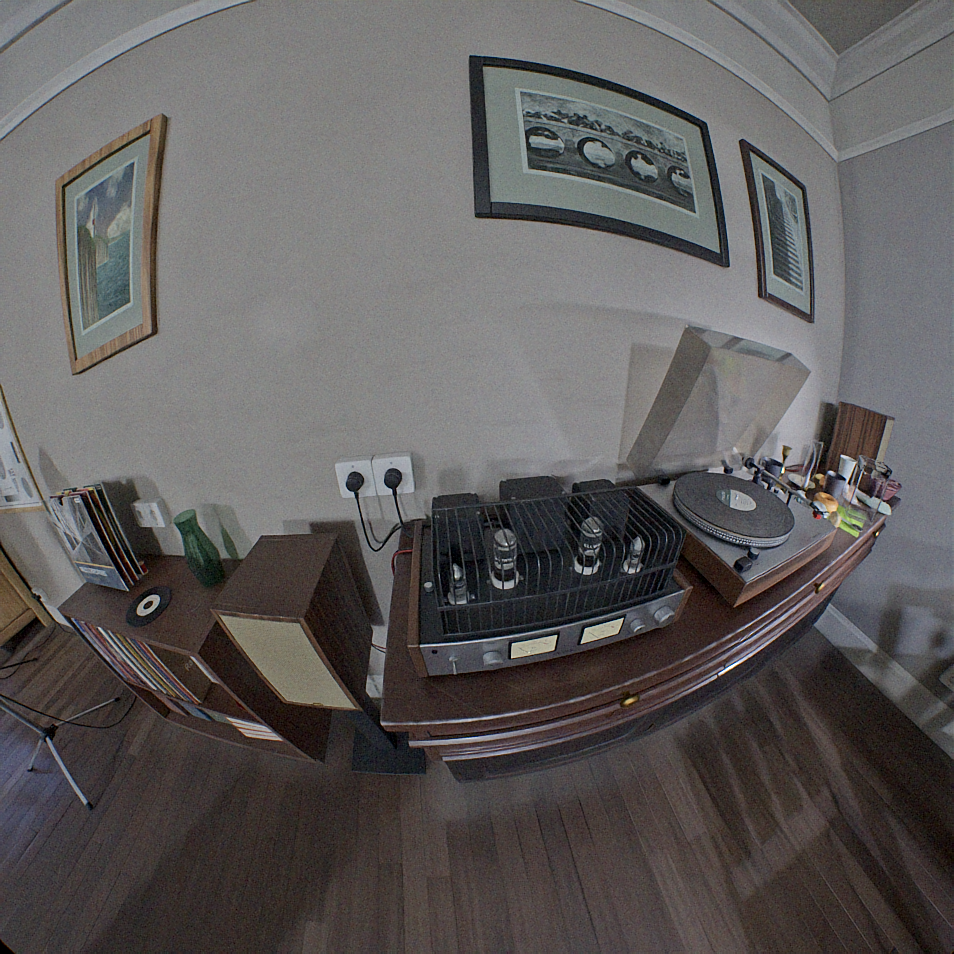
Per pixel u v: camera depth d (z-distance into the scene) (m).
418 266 0.532
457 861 0.409
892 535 0.547
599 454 0.742
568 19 0.238
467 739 0.354
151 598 0.476
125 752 0.367
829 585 0.522
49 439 0.407
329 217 0.455
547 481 0.478
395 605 0.466
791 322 0.669
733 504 0.504
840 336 0.718
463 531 0.430
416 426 0.656
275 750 0.625
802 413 0.823
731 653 0.413
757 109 0.330
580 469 0.750
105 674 0.602
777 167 0.412
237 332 0.508
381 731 0.703
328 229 0.466
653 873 0.289
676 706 0.648
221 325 0.492
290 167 0.378
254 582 0.432
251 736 0.640
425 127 0.393
